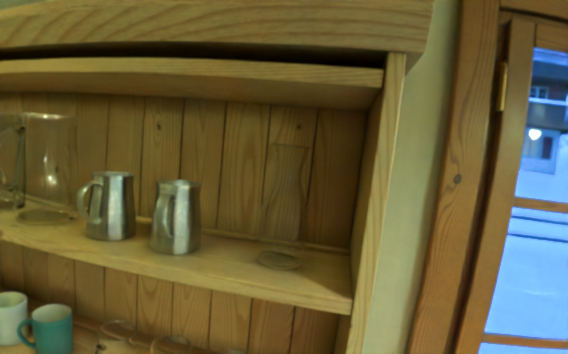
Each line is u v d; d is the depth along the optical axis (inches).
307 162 24.84
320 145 24.52
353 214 25.13
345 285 17.82
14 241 19.88
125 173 23.23
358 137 23.94
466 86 21.54
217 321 27.79
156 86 21.08
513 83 20.69
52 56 20.63
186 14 14.97
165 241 19.54
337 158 24.39
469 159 22.03
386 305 25.41
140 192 28.00
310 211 25.22
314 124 24.44
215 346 28.12
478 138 21.76
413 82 23.27
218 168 26.25
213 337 28.05
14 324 23.76
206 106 25.87
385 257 25.03
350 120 23.92
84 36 16.70
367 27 13.74
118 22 15.84
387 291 25.28
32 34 17.18
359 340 16.00
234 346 27.76
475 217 23.01
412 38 13.60
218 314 27.69
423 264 24.54
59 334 23.18
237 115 25.47
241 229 26.45
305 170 24.94
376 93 16.14
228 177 26.17
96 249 18.94
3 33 17.46
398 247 24.76
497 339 23.44
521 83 20.58
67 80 20.82
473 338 23.01
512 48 20.43
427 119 23.37
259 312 26.95
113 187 20.54
